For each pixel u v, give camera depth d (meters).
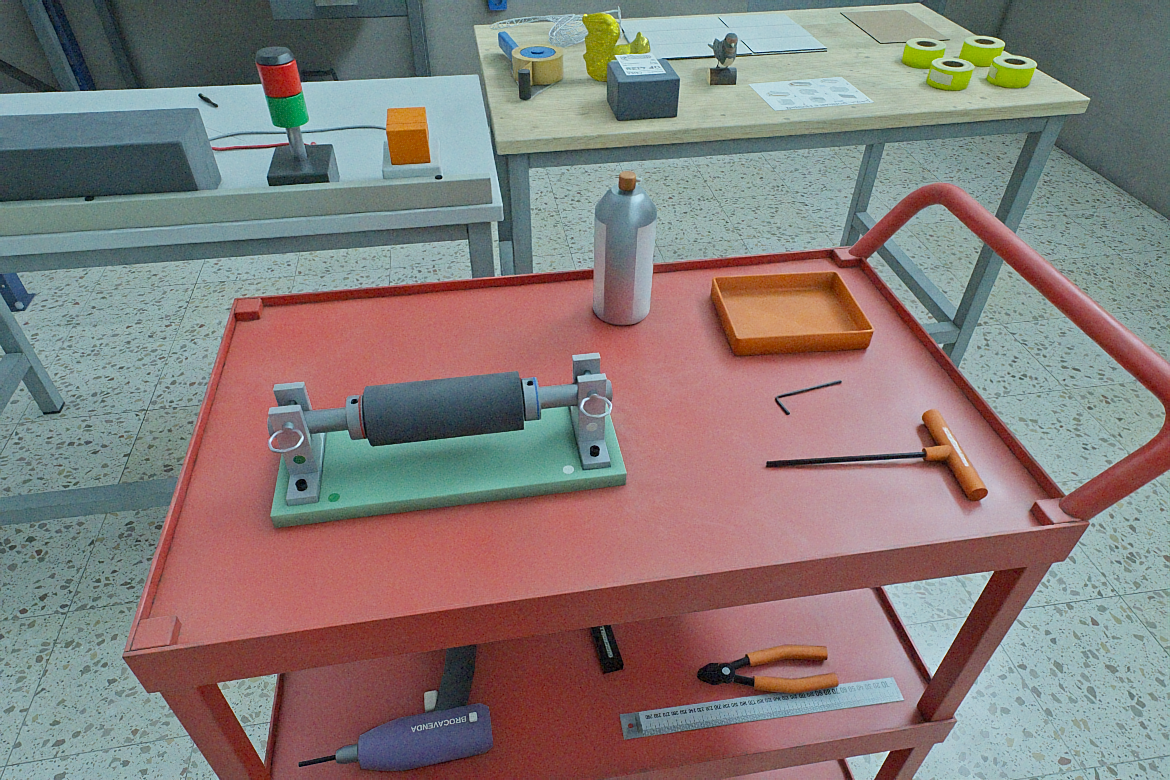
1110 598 1.594
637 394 0.778
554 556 0.627
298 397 0.645
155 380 2.099
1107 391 2.081
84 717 1.399
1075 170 3.087
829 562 0.618
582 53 1.781
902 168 3.106
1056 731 1.386
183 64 3.064
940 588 1.608
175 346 2.213
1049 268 0.750
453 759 0.820
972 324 1.946
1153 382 0.638
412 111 1.217
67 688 1.440
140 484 1.550
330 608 0.590
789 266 0.962
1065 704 1.424
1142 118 2.850
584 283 0.931
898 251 2.239
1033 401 2.049
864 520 0.657
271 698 1.423
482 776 0.826
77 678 1.454
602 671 0.916
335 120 1.479
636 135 1.455
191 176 1.149
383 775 0.827
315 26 3.050
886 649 0.941
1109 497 0.632
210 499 0.672
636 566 0.620
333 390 0.781
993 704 1.422
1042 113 1.568
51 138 1.114
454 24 3.125
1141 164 2.871
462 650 0.890
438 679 0.908
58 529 1.717
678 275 0.945
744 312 0.882
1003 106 1.544
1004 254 0.794
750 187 2.981
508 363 0.815
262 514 0.659
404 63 3.190
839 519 0.657
